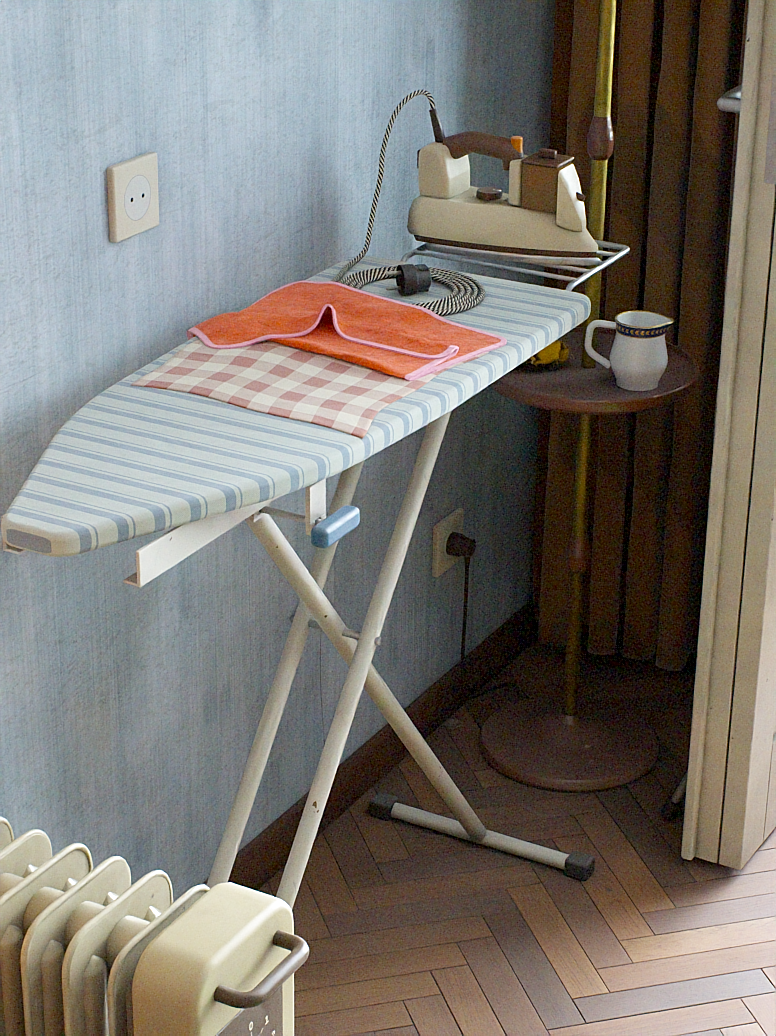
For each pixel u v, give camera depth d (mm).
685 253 3239
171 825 2768
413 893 2980
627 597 3502
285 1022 1896
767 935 2900
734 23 3155
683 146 3196
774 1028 2716
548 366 3098
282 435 2195
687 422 3335
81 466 2117
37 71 2214
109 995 1796
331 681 3068
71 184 2303
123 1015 1817
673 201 3223
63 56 2246
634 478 3420
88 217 2342
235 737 2867
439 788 2923
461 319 2528
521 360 2458
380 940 2878
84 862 1963
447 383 2335
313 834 2501
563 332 2547
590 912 2944
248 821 2947
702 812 3010
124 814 2662
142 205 2410
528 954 2853
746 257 2692
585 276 2699
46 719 2471
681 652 3489
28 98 2210
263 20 2564
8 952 1875
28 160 2231
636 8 3135
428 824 3116
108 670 2563
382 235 2934
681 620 3465
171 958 1769
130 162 2375
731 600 2870
